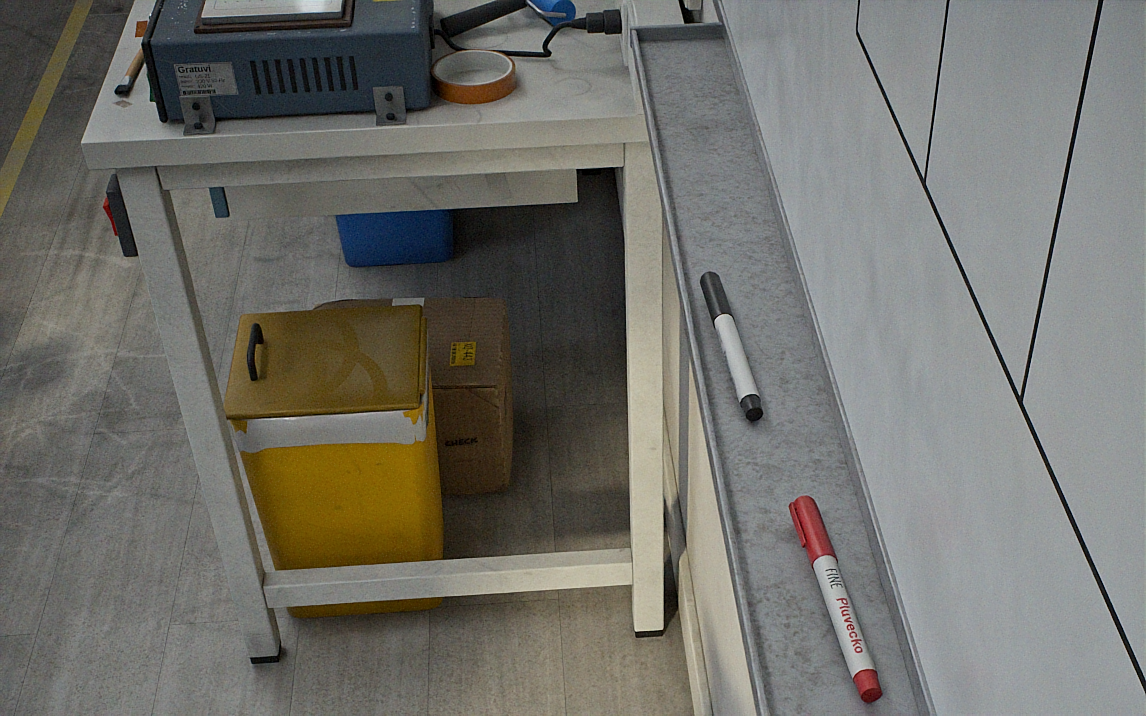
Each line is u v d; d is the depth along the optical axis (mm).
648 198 1632
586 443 2411
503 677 2047
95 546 2246
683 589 2040
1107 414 440
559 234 2871
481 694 2025
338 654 2081
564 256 2814
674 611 2135
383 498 1982
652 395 1812
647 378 1794
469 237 2866
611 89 1587
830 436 837
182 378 1739
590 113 1548
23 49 3480
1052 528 496
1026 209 500
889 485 731
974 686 603
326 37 1488
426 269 2787
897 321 692
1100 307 440
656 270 1694
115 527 2276
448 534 2257
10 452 2409
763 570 759
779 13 953
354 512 1995
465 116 1546
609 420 2454
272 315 2017
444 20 1664
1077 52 445
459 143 1548
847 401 820
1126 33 408
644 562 1997
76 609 2149
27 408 2492
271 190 1963
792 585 751
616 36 1680
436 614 2135
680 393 2041
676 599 2152
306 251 2836
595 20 1588
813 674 708
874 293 736
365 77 1518
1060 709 500
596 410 2473
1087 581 466
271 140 1529
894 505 723
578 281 2752
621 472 2358
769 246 980
